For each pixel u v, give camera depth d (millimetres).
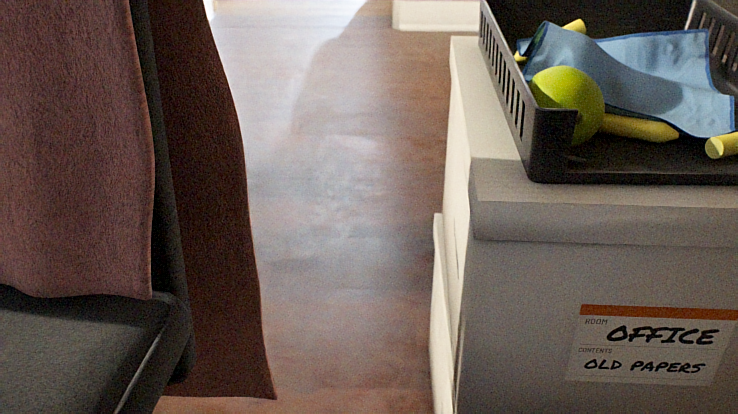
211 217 603
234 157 567
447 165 884
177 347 484
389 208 1469
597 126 524
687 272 518
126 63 411
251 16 2750
